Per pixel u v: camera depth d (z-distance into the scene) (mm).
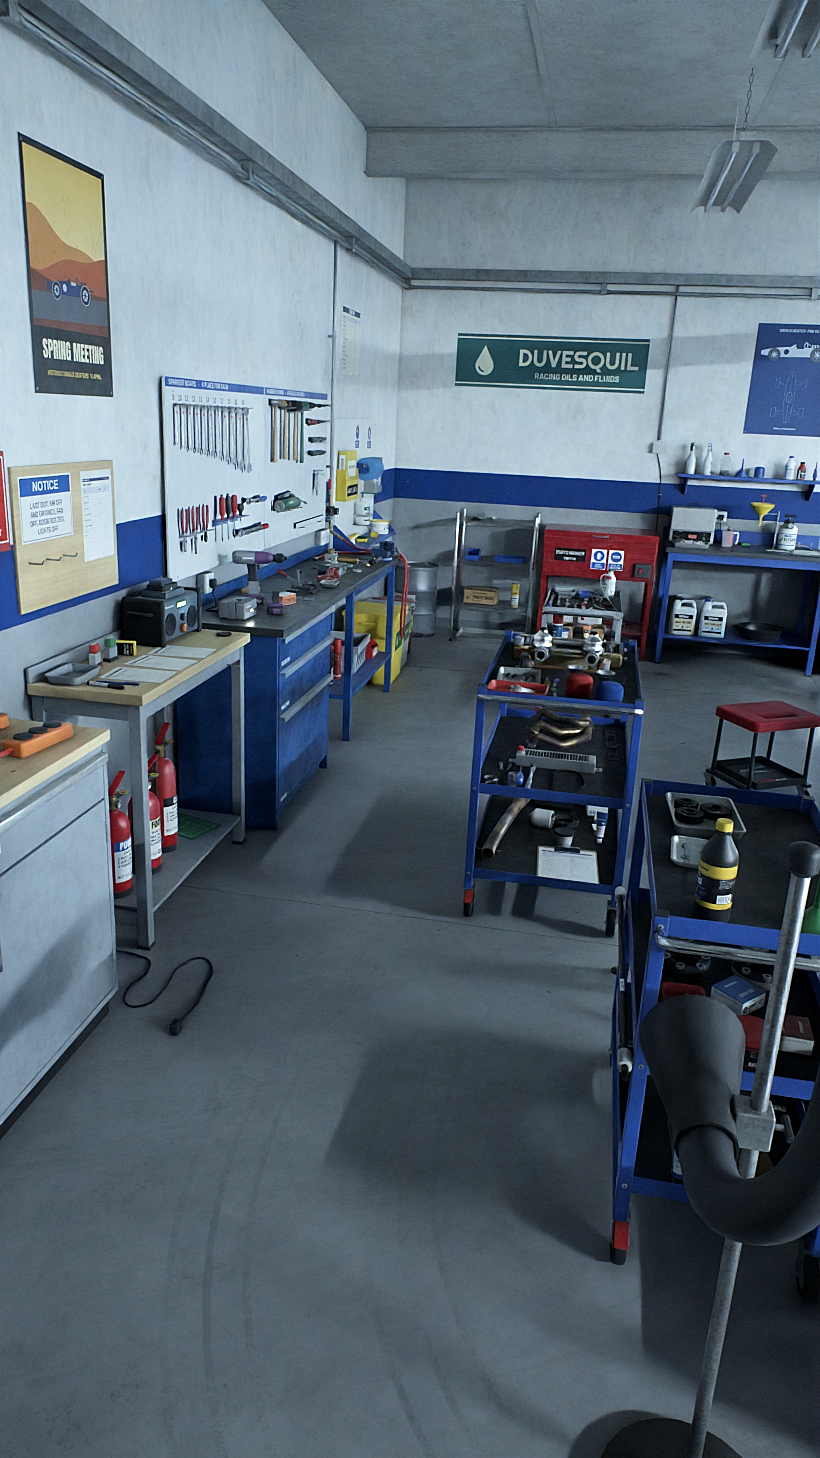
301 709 4446
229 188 4228
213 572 4489
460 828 4369
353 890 3755
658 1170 2140
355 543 6692
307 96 5094
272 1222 2206
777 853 2277
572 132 6054
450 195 7472
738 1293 2081
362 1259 2120
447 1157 2424
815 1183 1118
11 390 2839
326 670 4810
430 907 3653
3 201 2714
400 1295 2038
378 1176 2353
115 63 3089
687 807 2465
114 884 3323
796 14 3237
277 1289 2038
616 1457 1713
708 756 5489
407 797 4694
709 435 7608
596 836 3865
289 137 4892
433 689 6571
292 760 4387
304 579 5174
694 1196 1274
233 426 4411
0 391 2788
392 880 3851
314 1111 2561
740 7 4198
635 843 2636
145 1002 2992
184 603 3706
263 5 4393
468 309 7682
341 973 3196
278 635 3983
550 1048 2865
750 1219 1177
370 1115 2556
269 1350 1906
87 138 3097
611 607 5963
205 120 3704
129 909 3296
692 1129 1358
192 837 3836
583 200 7307
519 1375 1880
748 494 7677
